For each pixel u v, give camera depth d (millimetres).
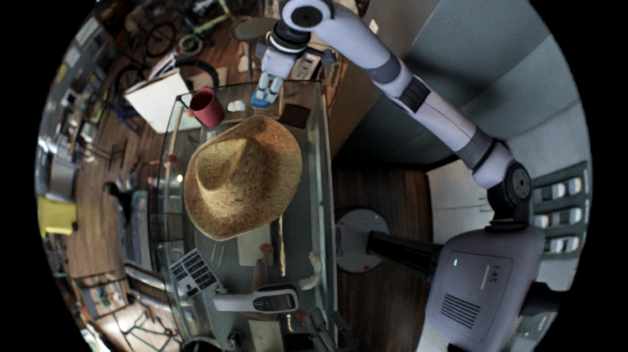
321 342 221
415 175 1593
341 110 1041
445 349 730
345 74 891
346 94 912
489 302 133
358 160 1374
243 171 333
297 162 463
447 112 269
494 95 390
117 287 782
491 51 210
